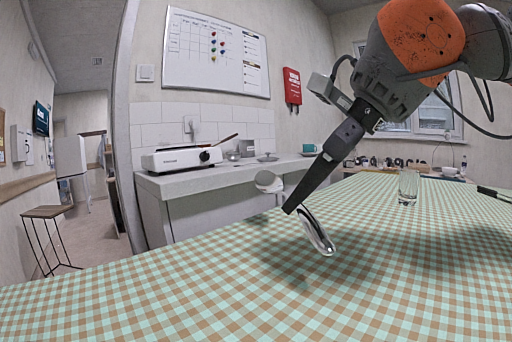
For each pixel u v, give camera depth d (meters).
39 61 1.073
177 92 0.807
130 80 0.645
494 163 0.814
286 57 1.300
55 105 2.618
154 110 0.743
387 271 0.242
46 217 0.832
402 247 0.295
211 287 0.259
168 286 0.254
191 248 0.377
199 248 0.377
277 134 1.309
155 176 0.529
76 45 1.454
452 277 0.169
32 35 0.649
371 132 0.215
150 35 0.647
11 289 0.116
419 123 1.469
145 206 0.606
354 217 0.476
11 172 0.781
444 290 0.154
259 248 0.371
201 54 0.835
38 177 1.415
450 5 0.618
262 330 0.178
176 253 0.355
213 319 0.196
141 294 0.227
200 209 0.517
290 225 0.470
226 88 0.971
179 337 0.162
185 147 0.608
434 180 0.793
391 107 0.175
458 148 1.134
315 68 1.600
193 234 0.508
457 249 0.224
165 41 0.695
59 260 1.254
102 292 0.212
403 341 0.115
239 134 1.082
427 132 1.399
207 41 0.840
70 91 2.770
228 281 0.273
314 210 0.560
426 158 1.433
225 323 0.190
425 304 0.150
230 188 0.579
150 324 0.174
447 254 0.225
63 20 0.872
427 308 0.142
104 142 3.603
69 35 1.179
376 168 1.492
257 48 1.075
